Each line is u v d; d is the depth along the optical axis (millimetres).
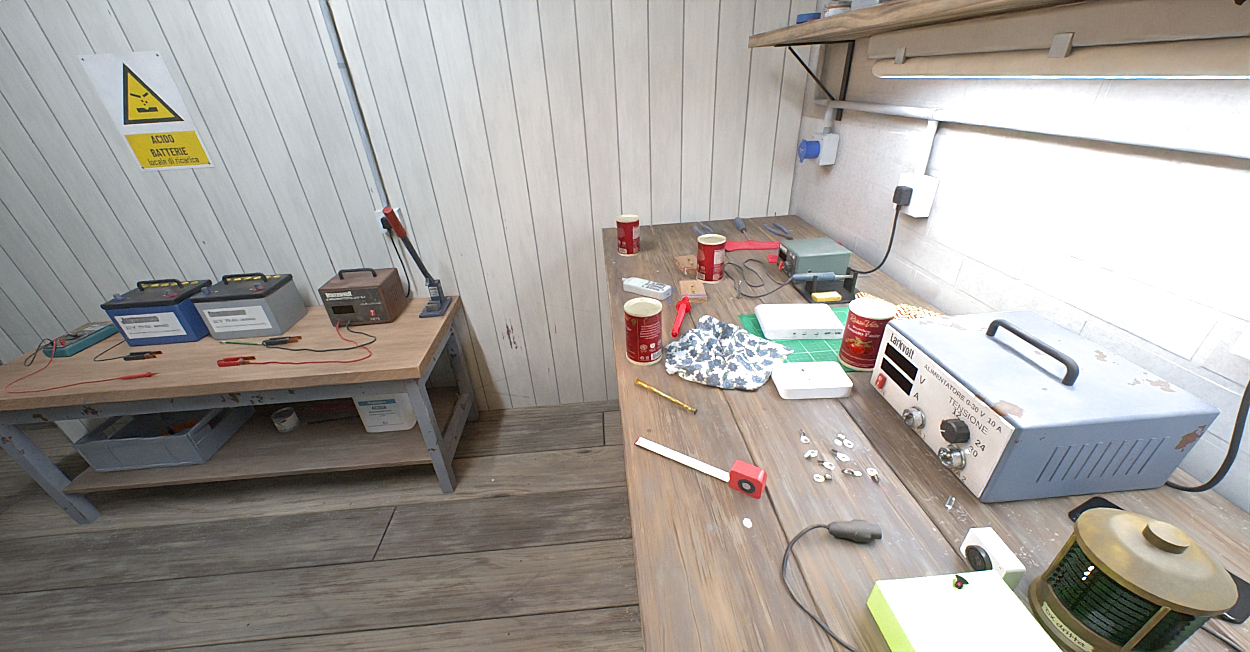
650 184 1668
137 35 1357
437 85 1469
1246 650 413
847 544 525
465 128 1537
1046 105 734
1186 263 574
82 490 1605
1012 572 450
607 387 2118
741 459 647
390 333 1578
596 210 1703
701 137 1598
